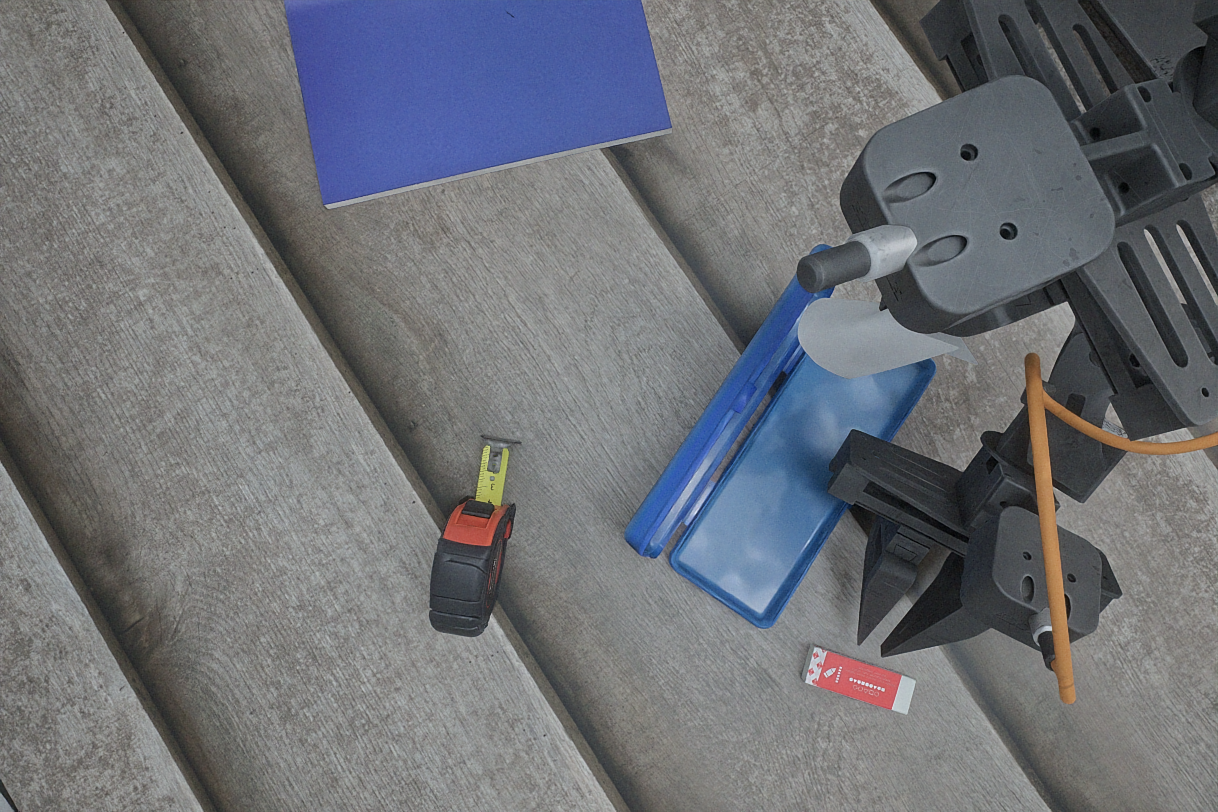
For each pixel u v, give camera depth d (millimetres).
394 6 564
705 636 530
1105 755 521
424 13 564
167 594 536
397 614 533
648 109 556
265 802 522
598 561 535
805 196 558
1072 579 358
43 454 545
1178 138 217
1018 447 422
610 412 545
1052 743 522
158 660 532
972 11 256
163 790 524
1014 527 364
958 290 191
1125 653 527
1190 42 518
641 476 541
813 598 532
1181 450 358
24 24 575
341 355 550
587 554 536
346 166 553
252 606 534
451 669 529
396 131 556
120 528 540
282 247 558
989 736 523
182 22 574
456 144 554
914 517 445
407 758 524
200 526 540
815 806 519
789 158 561
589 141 554
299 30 563
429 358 549
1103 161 206
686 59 568
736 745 523
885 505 447
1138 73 565
